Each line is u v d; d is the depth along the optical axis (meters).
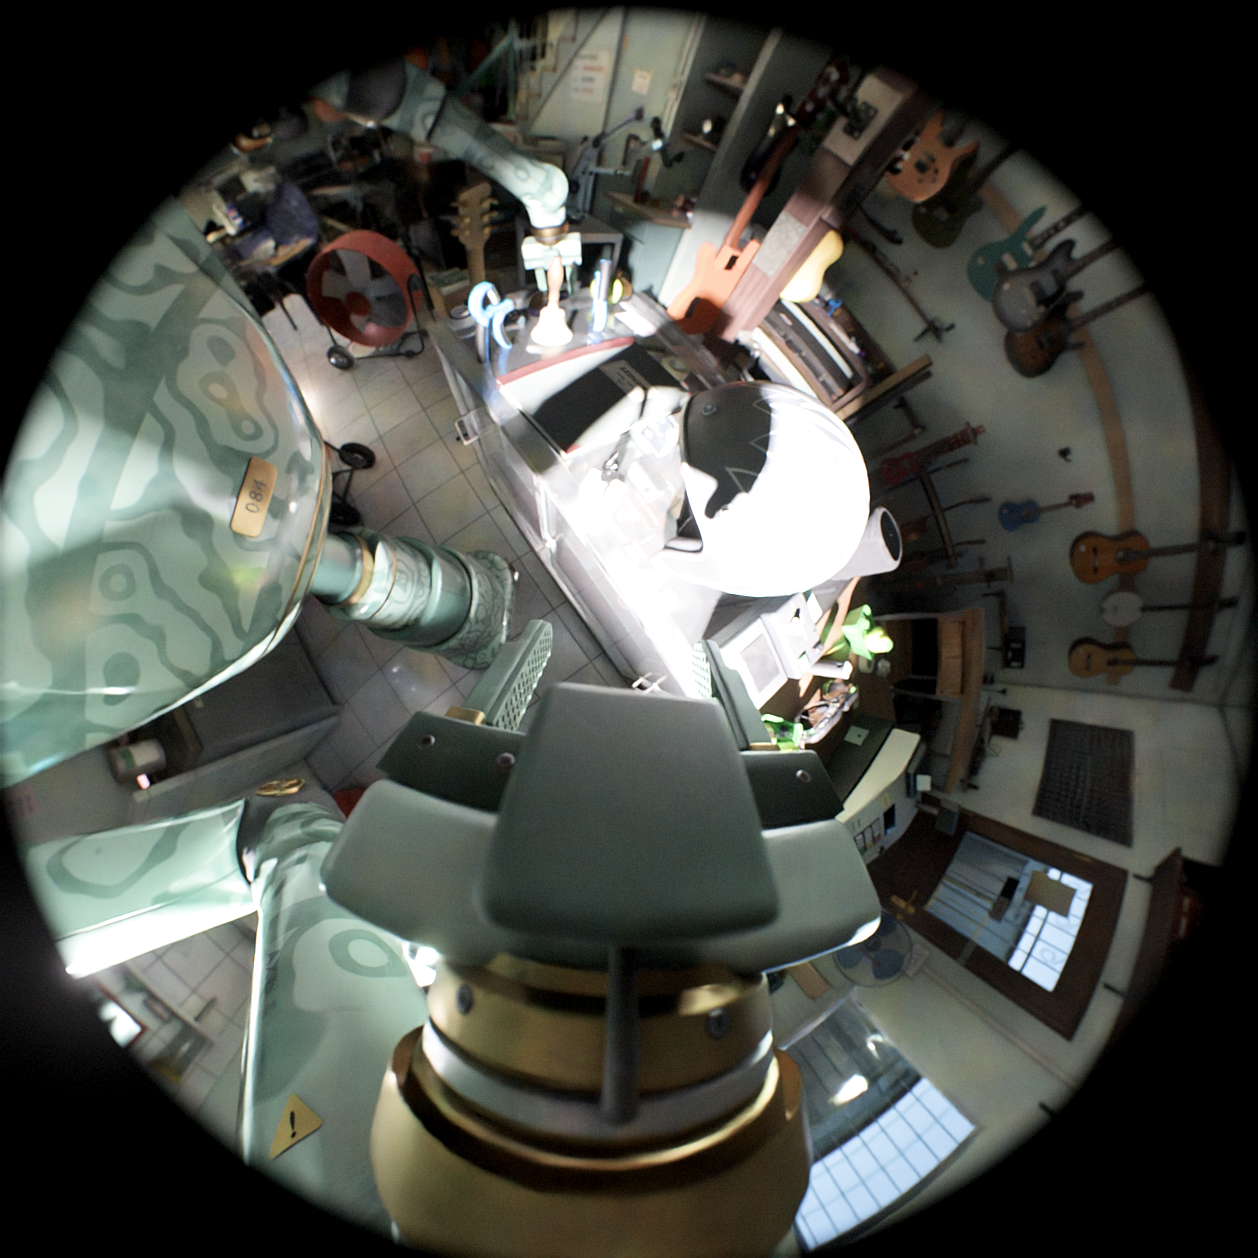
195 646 0.058
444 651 0.672
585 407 0.332
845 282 0.577
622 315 0.360
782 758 0.059
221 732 0.319
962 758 0.767
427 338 0.922
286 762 0.715
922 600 1.664
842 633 0.501
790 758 0.059
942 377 0.605
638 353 0.348
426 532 1.061
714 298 0.533
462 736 0.054
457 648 0.703
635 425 0.370
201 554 0.053
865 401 0.958
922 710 1.482
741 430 0.162
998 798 0.707
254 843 0.058
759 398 0.152
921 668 1.678
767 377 0.346
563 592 1.065
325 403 0.788
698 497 0.208
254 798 0.075
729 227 0.530
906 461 1.036
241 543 0.079
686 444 0.192
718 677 0.109
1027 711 0.809
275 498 0.095
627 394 0.346
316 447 0.121
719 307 0.585
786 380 1.419
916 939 0.546
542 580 1.209
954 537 1.148
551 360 0.313
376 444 0.938
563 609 1.236
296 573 0.135
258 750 0.463
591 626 1.023
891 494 1.315
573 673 1.255
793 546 0.200
